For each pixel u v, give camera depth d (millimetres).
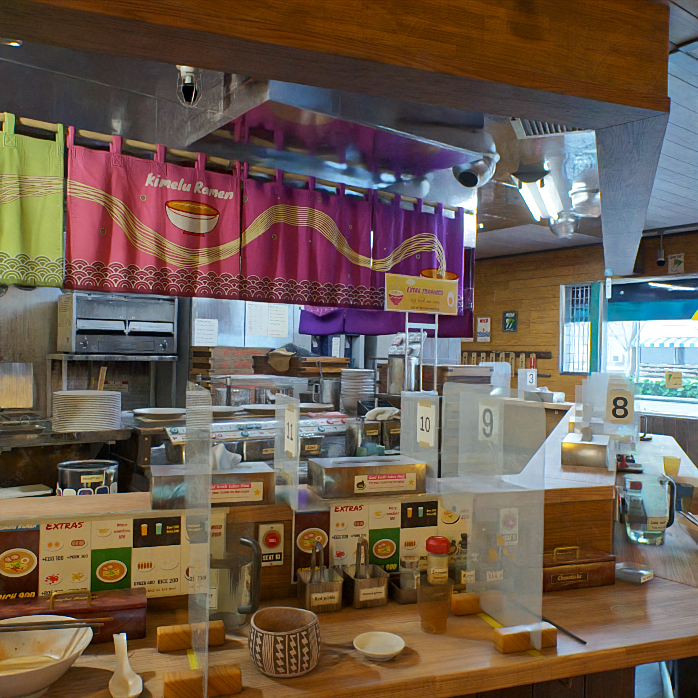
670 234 5795
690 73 2539
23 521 1248
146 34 1605
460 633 1257
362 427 3289
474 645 1207
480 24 1837
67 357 5331
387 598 1388
